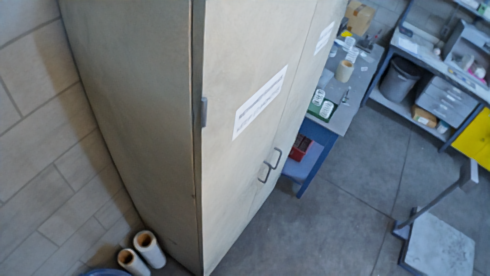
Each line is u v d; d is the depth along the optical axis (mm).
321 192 2201
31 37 484
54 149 704
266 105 708
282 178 2248
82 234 1015
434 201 1612
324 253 1851
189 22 313
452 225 2094
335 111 1583
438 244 1861
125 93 538
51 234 837
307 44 752
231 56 403
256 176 1142
